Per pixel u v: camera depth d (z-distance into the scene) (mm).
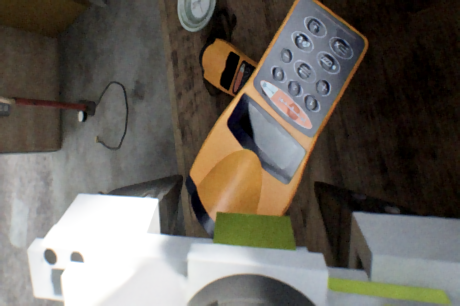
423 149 350
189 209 557
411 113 362
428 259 105
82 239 120
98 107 2325
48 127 2591
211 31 573
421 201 346
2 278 3085
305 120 188
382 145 376
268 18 499
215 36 565
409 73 367
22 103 2025
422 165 349
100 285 104
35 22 2488
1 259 3155
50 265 120
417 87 361
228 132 199
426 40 361
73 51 2677
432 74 353
